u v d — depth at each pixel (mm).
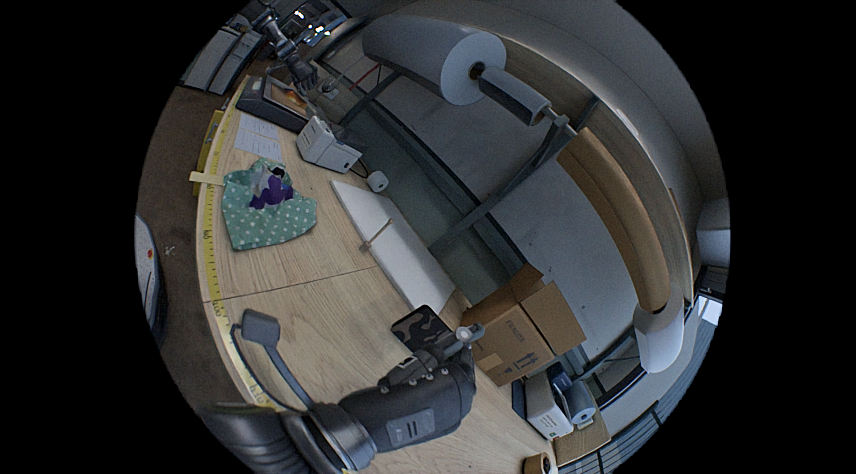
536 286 577
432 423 94
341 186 505
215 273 103
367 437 63
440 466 114
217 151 148
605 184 303
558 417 289
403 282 442
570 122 578
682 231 209
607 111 340
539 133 684
